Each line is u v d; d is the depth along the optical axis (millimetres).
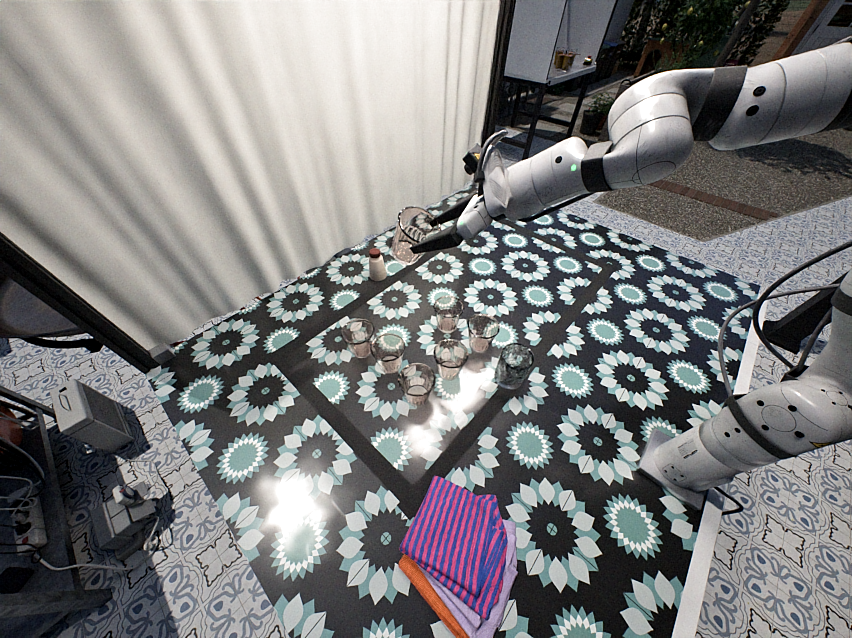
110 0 496
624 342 892
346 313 954
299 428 711
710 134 309
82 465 1345
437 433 707
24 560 1019
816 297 1673
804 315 1700
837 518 1248
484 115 1371
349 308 969
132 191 639
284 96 754
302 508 605
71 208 591
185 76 613
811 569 1138
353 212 1101
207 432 702
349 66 832
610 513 606
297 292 1015
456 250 1182
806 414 399
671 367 836
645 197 3083
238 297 941
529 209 411
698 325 940
